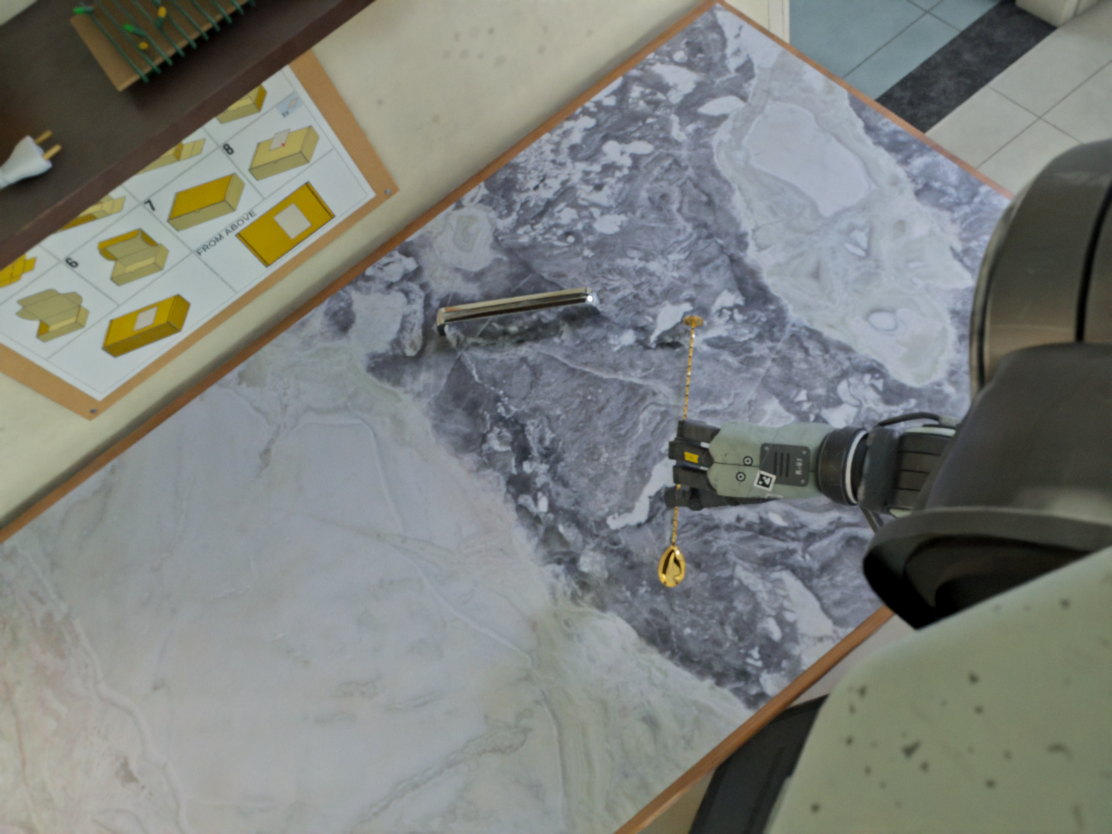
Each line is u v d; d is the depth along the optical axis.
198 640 0.958
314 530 0.980
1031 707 0.112
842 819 0.125
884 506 0.675
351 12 0.655
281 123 0.940
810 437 0.709
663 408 0.940
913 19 2.033
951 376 0.879
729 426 0.735
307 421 1.045
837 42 2.059
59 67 0.692
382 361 1.056
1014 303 0.188
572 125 1.141
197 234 0.973
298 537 0.982
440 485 0.966
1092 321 0.175
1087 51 1.883
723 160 1.059
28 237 0.628
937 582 0.193
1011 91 1.887
